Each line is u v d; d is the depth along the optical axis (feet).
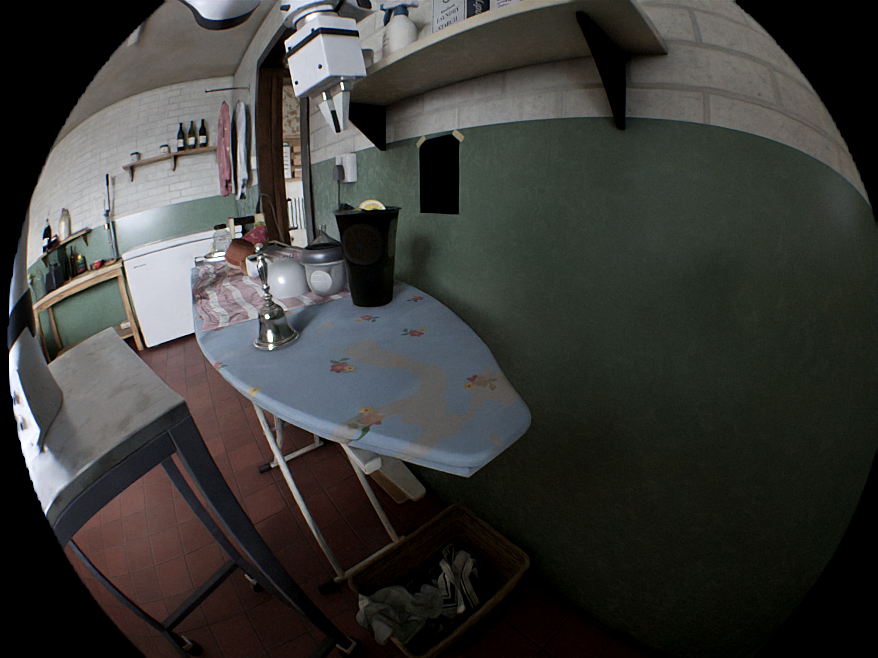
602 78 0.961
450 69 1.496
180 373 5.822
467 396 0.884
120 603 1.242
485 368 1.020
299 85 1.013
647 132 1.107
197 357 6.496
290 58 0.949
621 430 1.657
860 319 0.542
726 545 1.218
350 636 1.973
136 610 0.925
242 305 1.531
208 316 1.391
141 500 2.865
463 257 2.198
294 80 1.009
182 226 7.783
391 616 1.925
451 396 0.883
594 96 1.207
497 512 2.810
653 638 1.685
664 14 0.739
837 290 0.648
